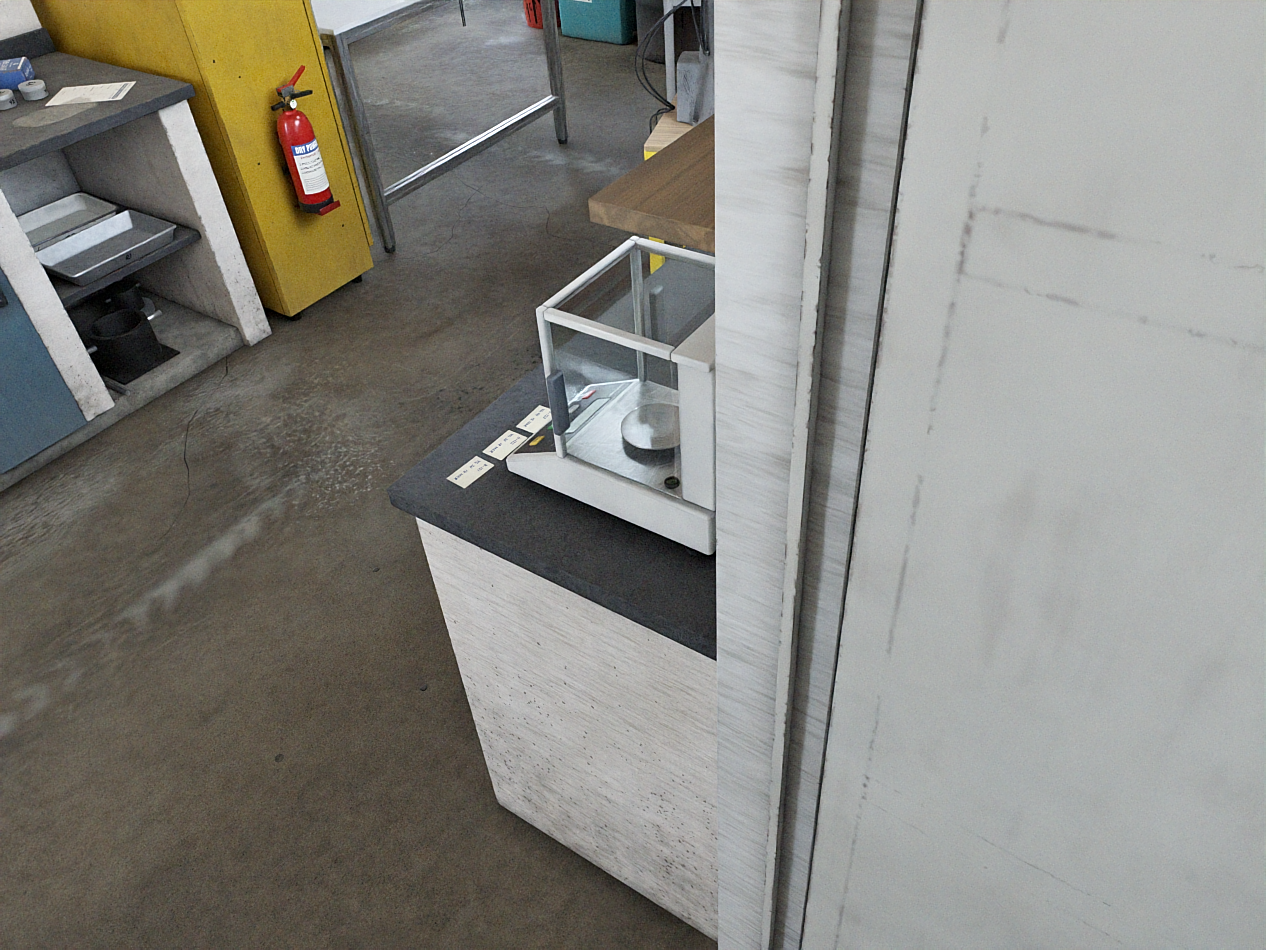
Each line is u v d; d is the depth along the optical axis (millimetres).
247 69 2922
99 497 2762
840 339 630
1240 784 571
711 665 1200
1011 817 718
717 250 644
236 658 2283
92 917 1829
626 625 1259
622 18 5456
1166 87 390
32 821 1990
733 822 1116
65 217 3183
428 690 2179
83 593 2476
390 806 1965
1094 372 477
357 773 2028
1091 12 391
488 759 1836
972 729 687
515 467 1356
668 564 1249
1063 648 592
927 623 652
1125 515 513
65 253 2953
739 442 740
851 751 793
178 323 3337
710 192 840
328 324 3410
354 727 2116
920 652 673
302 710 2159
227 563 2528
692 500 1193
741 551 817
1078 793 659
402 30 6022
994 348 503
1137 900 686
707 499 1175
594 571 1247
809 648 842
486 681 1625
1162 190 412
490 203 4078
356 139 3502
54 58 3068
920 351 531
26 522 2698
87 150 3158
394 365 3188
